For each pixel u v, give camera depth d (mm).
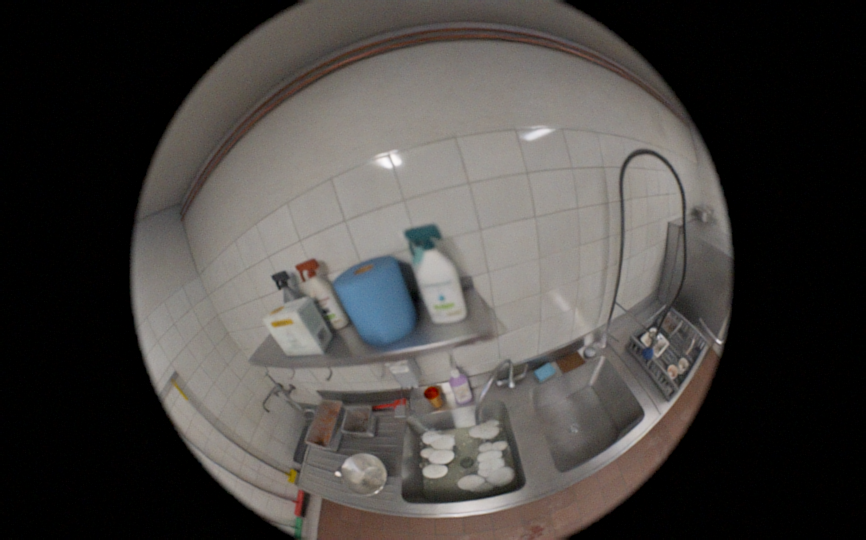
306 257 634
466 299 614
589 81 341
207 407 358
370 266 550
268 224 576
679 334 431
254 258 625
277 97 371
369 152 512
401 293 517
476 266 661
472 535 338
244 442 471
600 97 368
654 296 757
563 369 781
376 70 388
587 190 551
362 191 558
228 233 570
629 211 569
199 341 529
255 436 599
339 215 584
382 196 567
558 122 458
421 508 338
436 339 483
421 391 900
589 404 717
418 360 827
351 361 492
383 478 491
